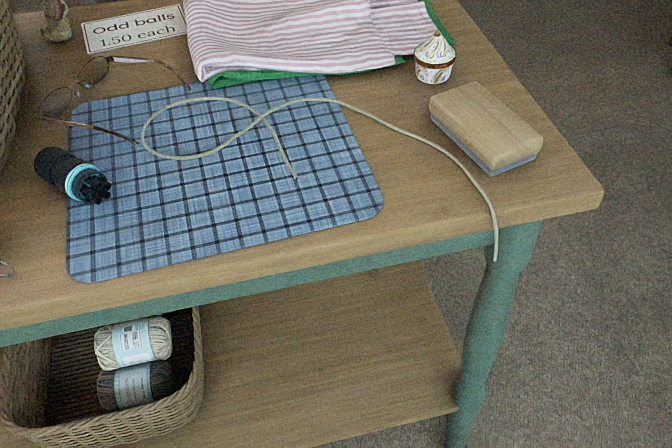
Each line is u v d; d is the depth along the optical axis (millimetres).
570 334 1352
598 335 1349
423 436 1203
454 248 699
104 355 956
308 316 1141
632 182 1673
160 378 982
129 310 640
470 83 689
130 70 781
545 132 677
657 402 1241
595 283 1445
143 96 738
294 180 631
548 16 2284
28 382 996
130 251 570
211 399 1033
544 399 1250
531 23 2254
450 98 671
